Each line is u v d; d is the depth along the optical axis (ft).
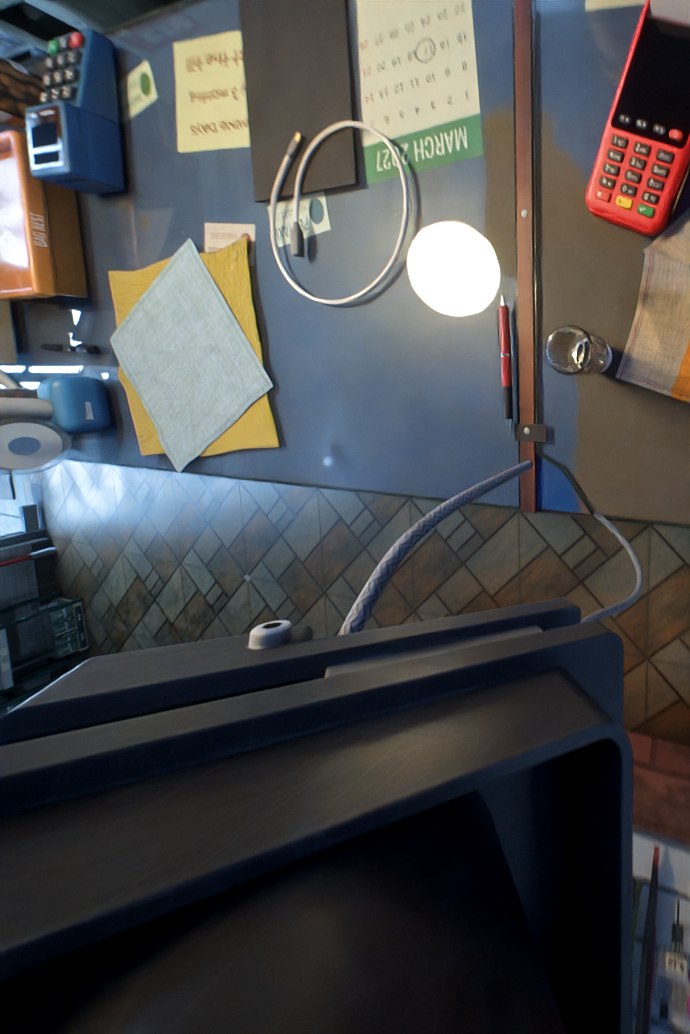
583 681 0.238
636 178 1.003
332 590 5.684
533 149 1.163
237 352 1.565
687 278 0.996
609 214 1.065
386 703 0.184
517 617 0.276
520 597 4.810
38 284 1.650
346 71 1.304
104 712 0.174
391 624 5.431
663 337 1.093
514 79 1.160
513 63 1.154
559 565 4.620
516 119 1.165
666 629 4.326
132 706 0.178
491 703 0.192
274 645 0.223
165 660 0.204
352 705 0.177
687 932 2.805
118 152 1.631
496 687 0.206
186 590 6.630
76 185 1.630
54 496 7.489
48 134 1.513
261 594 6.116
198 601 6.567
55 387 1.685
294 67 1.361
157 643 7.003
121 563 7.082
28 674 7.381
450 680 0.200
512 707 0.189
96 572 7.332
